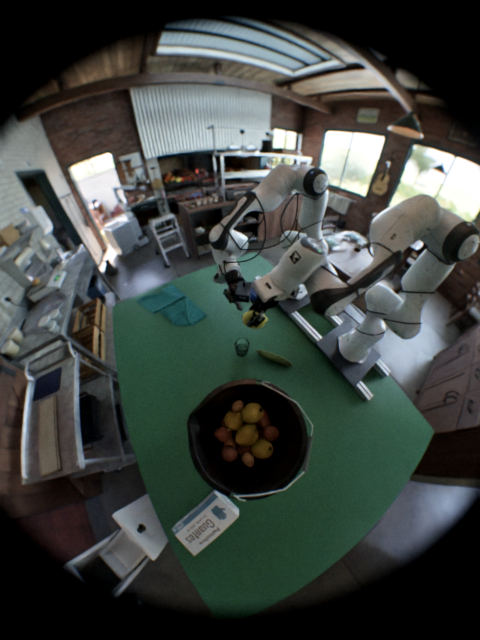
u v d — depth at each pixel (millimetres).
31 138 872
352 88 1297
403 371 1388
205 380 737
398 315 433
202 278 1200
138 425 600
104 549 332
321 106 2027
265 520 379
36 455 401
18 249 898
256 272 1228
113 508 752
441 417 645
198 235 2433
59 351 1218
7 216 747
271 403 522
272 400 502
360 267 1348
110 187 4772
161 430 594
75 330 1434
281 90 1659
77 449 453
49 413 534
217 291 1106
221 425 600
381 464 443
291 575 231
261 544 322
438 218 201
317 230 643
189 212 2069
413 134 576
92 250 2762
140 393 692
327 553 267
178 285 1162
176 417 632
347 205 3322
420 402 999
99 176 4260
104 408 867
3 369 506
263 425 529
